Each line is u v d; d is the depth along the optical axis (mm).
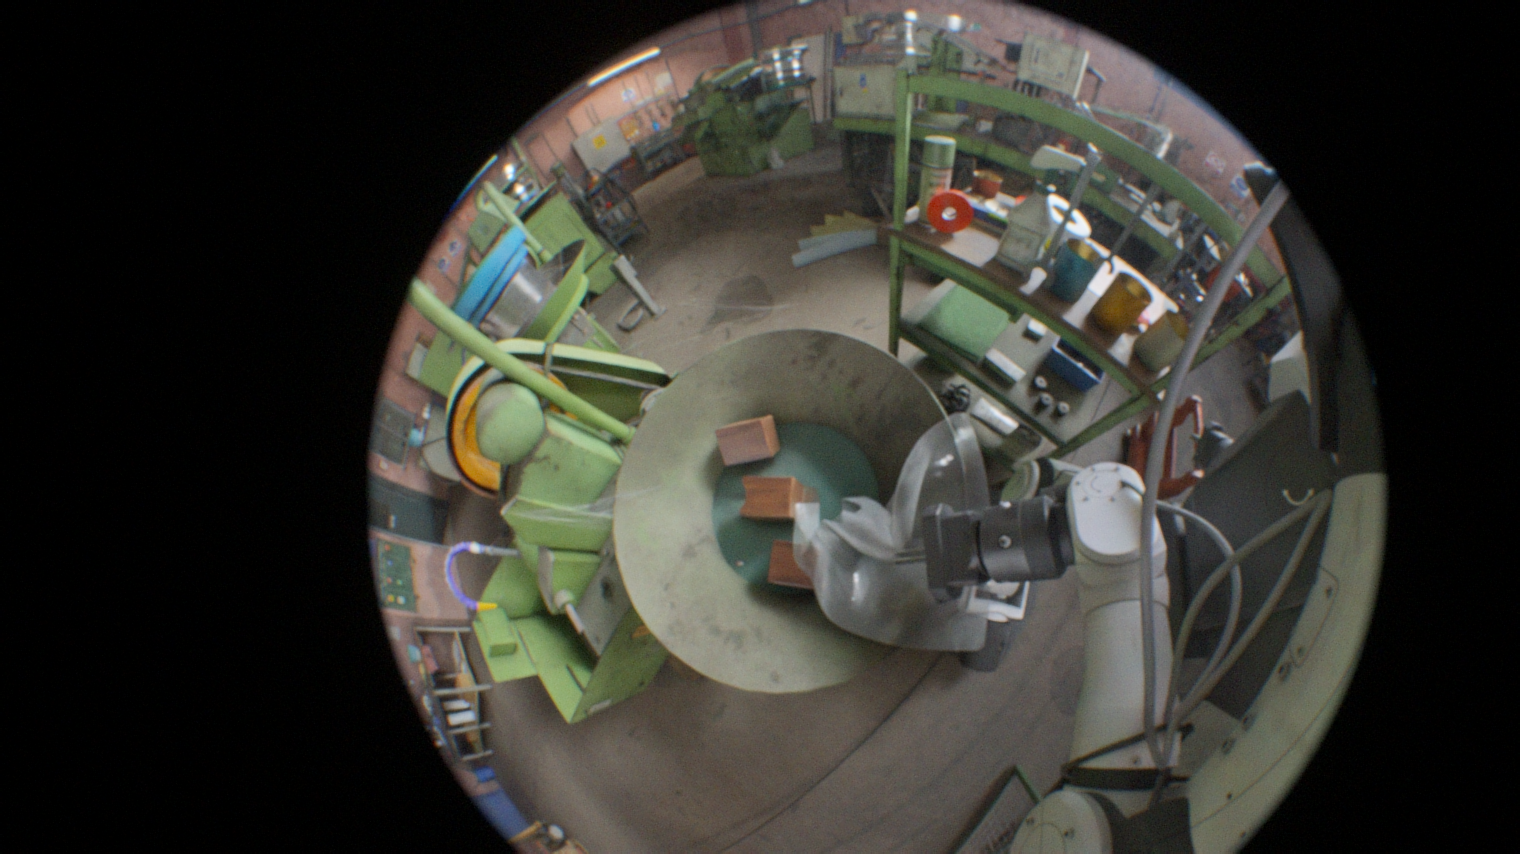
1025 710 972
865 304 1432
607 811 729
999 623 748
